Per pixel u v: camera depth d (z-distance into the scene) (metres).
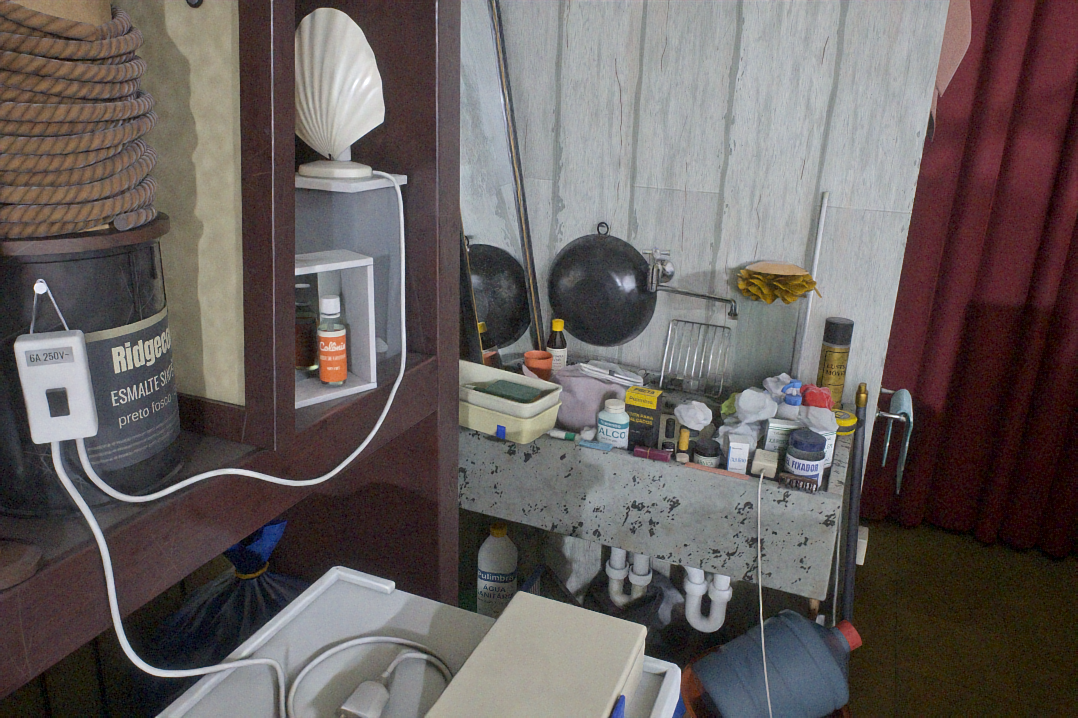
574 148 1.900
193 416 0.820
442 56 0.980
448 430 1.151
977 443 2.752
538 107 1.908
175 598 1.219
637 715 0.663
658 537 1.525
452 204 1.060
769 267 1.656
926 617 2.431
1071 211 2.413
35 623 0.591
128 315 0.655
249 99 0.721
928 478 2.830
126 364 0.660
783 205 1.748
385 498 1.200
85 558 0.622
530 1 1.846
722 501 1.452
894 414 1.814
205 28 0.732
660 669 0.706
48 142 0.577
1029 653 2.288
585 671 0.632
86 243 0.605
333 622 0.762
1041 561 2.749
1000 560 2.746
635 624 0.689
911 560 2.727
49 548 0.621
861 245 1.707
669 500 1.494
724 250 1.825
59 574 0.603
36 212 0.584
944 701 2.095
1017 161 2.464
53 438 0.613
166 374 0.709
